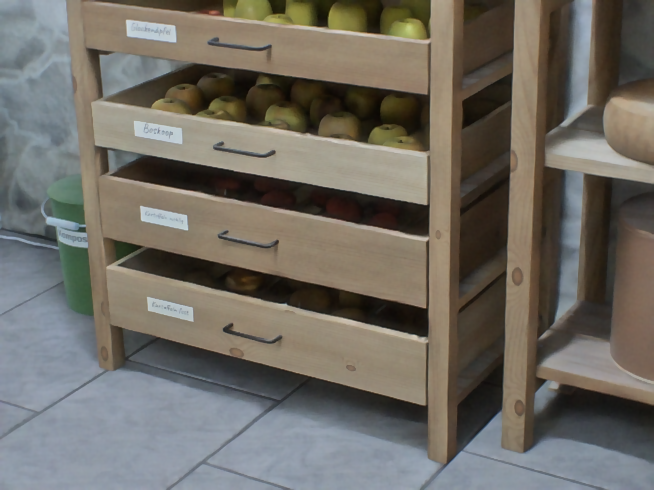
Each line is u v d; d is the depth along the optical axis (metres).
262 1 2.542
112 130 2.615
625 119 2.267
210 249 2.589
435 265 2.344
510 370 2.457
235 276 2.869
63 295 3.205
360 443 2.553
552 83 2.624
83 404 2.713
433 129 2.257
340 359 2.517
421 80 2.236
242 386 2.770
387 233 2.371
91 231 2.736
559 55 2.599
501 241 2.627
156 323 2.726
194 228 2.592
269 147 2.438
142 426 2.627
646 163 2.268
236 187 2.884
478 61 2.388
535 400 2.693
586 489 2.393
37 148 3.455
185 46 2.459
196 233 2.593
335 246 2.437
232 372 2.828
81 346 2.954
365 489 2.407
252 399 2.720
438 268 2.343
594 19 2.533
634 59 2.576
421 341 2.411
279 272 2.522
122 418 2.657
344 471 2.463
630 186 2.666
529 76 2.248
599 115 2.525
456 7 2.175
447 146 2.254
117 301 2.761
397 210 2.730
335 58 2.306
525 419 2.480
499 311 2.682
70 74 3.315
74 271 3.059
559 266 2.808
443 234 2.315
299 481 2.435
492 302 2.642
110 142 2.628
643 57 2.566
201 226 2.581
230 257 2.570
